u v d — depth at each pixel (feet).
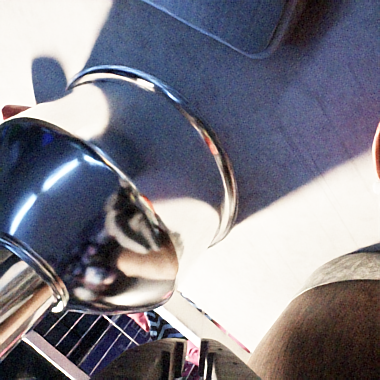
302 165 0.489
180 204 0.469
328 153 0.460
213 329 1.008
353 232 0.514
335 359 0.356
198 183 0.504
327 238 0.544
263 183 0.542
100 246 0.424
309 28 0.384
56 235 0.419
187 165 0.492
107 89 0.511
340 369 0.344
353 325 0.382
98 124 0.443
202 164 0.517
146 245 0.437
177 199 0.465
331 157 0.461
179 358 0.355
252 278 0.695
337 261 0.536
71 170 0.410
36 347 2.168
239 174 0.554
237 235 0.642
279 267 0.637
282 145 0.486
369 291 0.427
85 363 5.189
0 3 0.589
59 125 0.427
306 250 0.580
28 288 0.425
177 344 0.355
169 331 1.777
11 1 0.574
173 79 0.510
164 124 0.493
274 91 0.446
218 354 0.326
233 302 0.780
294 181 0.511
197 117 0.523
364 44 0.368
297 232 0.567
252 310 0.762
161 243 0.444
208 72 0.475
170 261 0.463
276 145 0.491
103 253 0.428
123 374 0.270
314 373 0.355
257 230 0.609
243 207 0.593
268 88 0.447
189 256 0.506
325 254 0.565
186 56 0.477
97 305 0.486
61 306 0.474
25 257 0.429
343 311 0.410
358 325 0.379
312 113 0.439
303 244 0.576
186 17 0.370
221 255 0.700
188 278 0.813
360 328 0.375
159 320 1.790
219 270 0.734
